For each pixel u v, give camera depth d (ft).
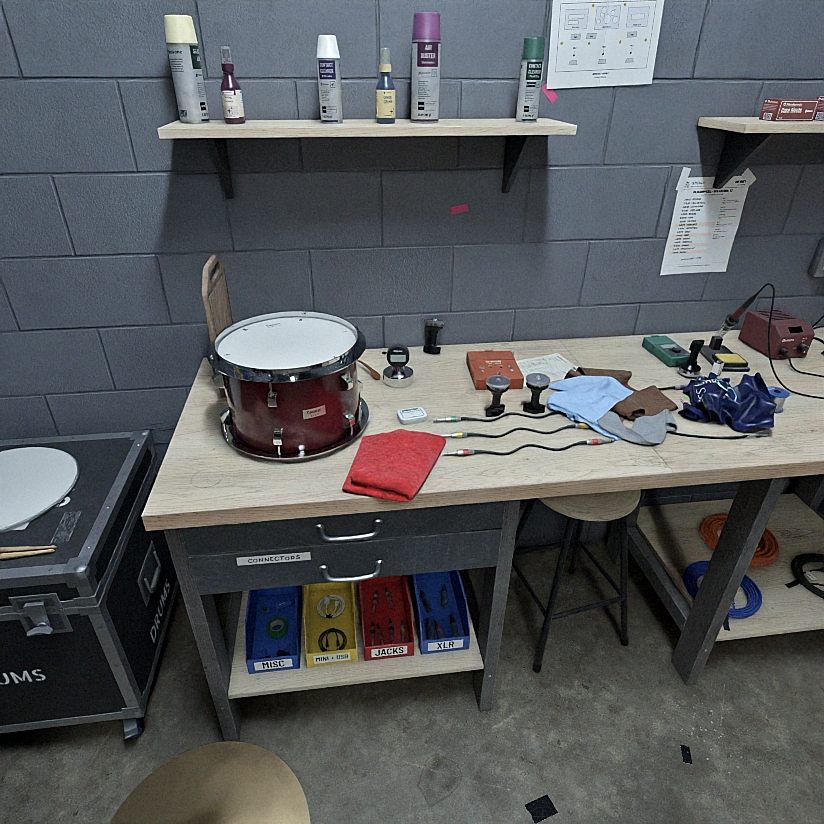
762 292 6.014
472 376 5.153
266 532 4.015
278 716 5.557
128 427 5.860
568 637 6.339
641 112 4.938
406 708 5.632
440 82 4.621
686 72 4.821
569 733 5.429
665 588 6.108
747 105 5.023
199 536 3.954
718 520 6.802
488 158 4.969
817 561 6.337
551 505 5.263
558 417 4.646
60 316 5.190
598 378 5.038
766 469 4.126
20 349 5.298
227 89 4.116
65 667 4.618
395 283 5.441
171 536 3.981
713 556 5.264
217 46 4.305
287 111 4.586
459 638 5.287
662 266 5.696
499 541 4.362
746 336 5.838
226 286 5.109
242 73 4.414
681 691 5.798
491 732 5.433
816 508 7.178
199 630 4.503
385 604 5.816
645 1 4.512
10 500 4.706
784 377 5.260
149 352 5.476
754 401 4.549
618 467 4.072
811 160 5.352
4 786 5.009
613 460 4.144
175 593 6.209
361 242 5.200
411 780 5.066
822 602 5.879
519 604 6.723
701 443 4.335
